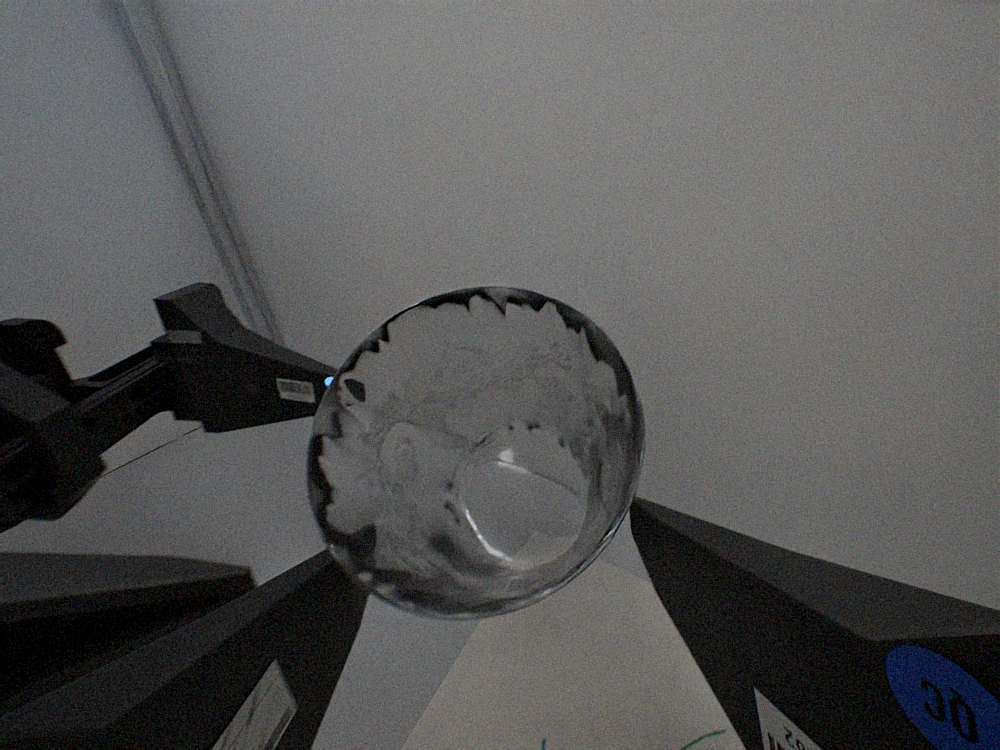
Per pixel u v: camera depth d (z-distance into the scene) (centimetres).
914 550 17.5
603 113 16.2
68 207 28.2
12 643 7.2
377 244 27.4
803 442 18.0
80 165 28.3
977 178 11.5
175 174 33.3
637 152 16.2
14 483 9.5
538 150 18.3
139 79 30.0
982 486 15.0
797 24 12.1
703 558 6.1
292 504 28.6
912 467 16.1
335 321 35.1
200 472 32.7
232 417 15.5
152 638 7.2
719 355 18.3
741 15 12.7
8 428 9.9
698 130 14.7
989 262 12.2
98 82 28.2
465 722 16.4
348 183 26.1
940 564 17.2
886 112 11.9
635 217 17.4
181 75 30.5
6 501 9.9
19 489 10.2
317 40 22.1
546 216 19.7
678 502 23.7
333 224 28.9
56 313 28.8
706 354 18.6
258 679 5.3
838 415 16.7
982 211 11.8
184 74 30.2
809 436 17.8
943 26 10.6
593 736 15.6
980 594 16.8
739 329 17.3
